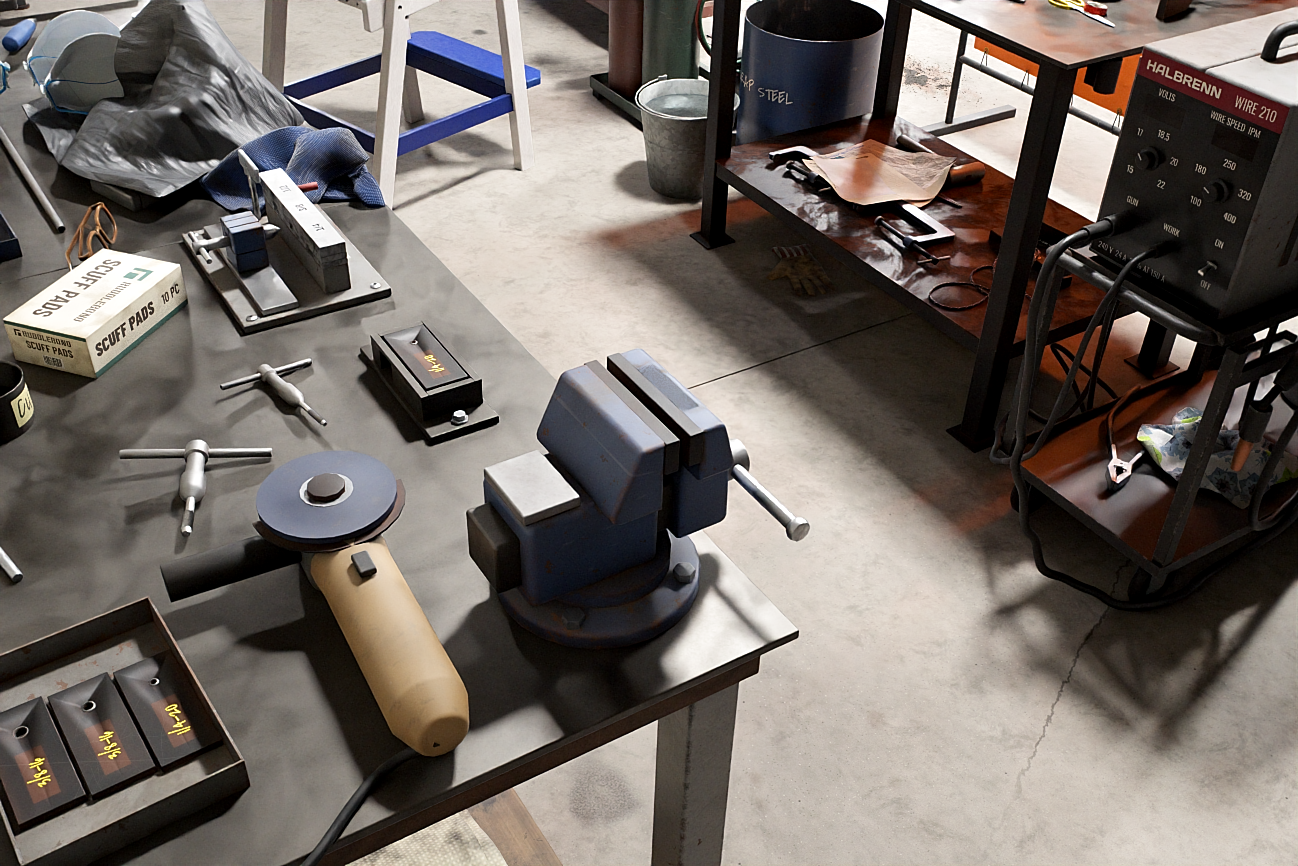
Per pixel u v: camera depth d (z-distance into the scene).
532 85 3.664
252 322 1.392
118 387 1.307
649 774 2.045
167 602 1.064
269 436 1.247
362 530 1.038
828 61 3.544
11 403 1.216
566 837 1.948
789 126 3.669
